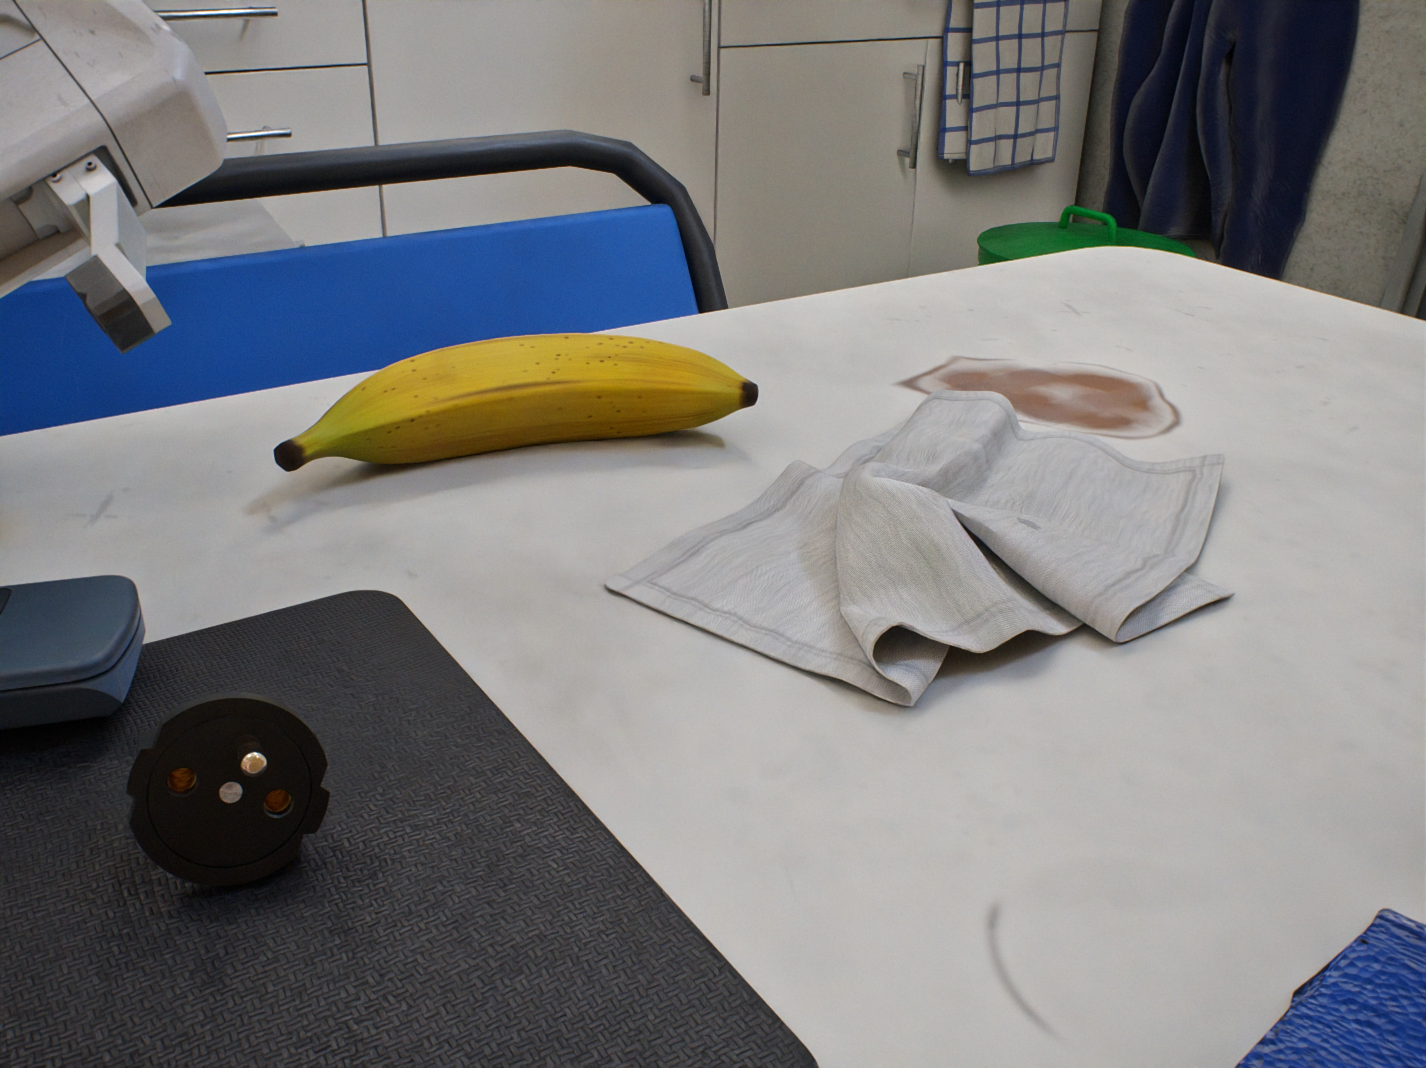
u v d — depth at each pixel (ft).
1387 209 6.690
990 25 7.055
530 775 0.972
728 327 2.014
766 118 6.752
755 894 0.871
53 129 1.070
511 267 2.373
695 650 1.151
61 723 1.018
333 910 0.838
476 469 1.501
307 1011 0.762
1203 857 0.913
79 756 0.980
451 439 1.494
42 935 0.811
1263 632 1.199
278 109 5.390
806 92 6.829
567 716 1.055
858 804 0.960
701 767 0.997
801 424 1.649
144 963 0.793
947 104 7.233
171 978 0.782
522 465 1.514
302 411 1.657
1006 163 7.479
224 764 0.836
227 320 2.114
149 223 2.594
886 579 1.188
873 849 0.915
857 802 0.962
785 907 0.860
